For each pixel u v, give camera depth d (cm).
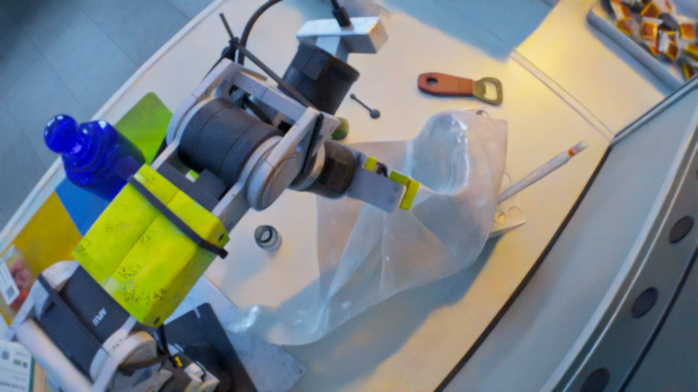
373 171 42.6
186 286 24.5
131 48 176.6
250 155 24.7
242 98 31.6
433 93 67.6
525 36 71.7
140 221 23.2
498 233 57.6
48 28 183.3
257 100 32.5
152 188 24.1
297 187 36.3
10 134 167.2
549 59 70.5
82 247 22.1
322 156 35.9
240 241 62.6
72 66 175.6
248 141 24.8
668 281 25.5
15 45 181.6
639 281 29.6
